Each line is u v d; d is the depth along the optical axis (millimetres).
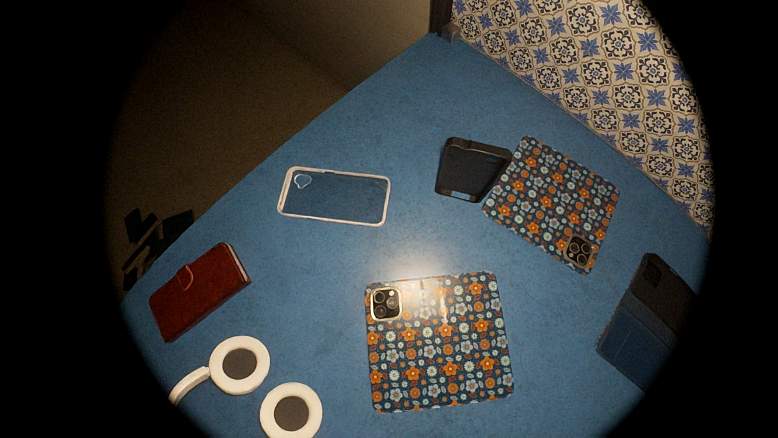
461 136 468
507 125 474
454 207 426
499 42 485
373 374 339
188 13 1919
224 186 1372
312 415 305
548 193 417
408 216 422
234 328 369
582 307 372
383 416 332
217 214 427
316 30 1266
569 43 388
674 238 401
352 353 359
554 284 384
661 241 400
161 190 1372
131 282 1099
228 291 369
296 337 366
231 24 1812
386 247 406
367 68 1198
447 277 378
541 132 469
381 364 343
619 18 305
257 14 1682
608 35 334
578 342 356
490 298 368
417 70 518
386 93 501
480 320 359
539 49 436
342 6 966
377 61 1094
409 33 831
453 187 418
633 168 445
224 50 1717
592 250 386
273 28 1669
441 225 416
